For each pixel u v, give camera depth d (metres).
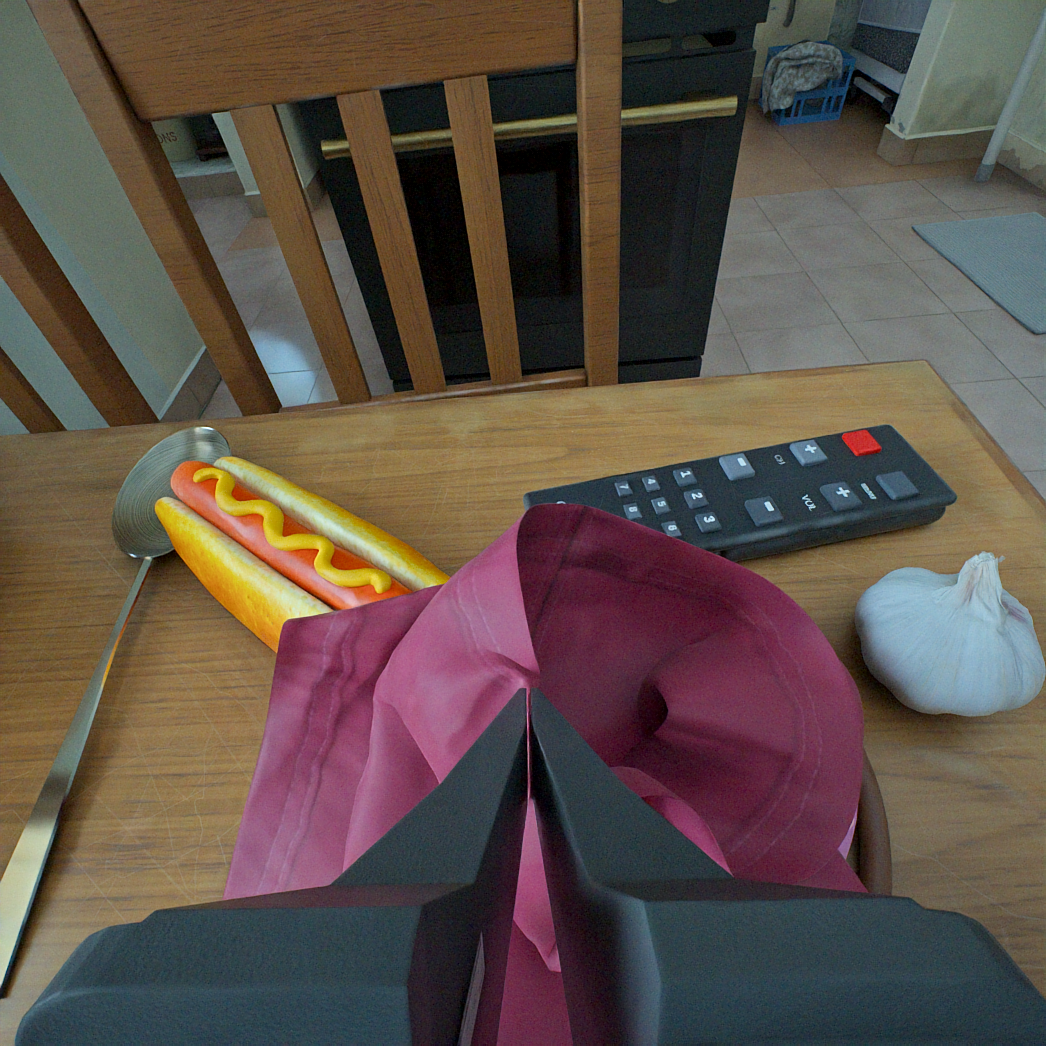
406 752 0.161
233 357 0.560
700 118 0.907
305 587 0.195
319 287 0.532
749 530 0.219
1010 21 1.930
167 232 0.480
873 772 0.172
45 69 1.182
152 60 0.411
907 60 2.261
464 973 0.060
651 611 0.191
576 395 0.316
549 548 0.175
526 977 0.133
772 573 0.228
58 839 0.188
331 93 0.434
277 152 0.458
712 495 0.232
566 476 0.274
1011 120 1.946
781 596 0.171
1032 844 0.162
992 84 2.065
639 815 0.075
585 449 0.285
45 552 0.274
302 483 0.289
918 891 0.157
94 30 0.396
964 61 2.012
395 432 0.308
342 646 0.159
